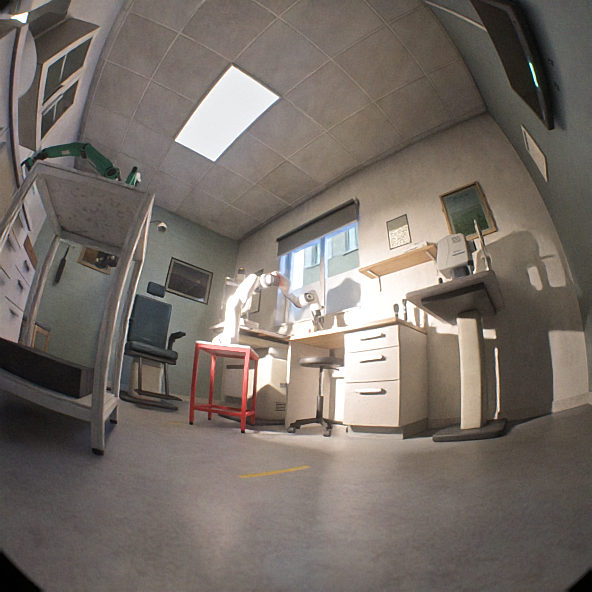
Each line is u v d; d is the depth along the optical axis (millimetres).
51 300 2189
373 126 2360
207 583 151
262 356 2450
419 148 2424
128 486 380
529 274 1391
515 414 1168
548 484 275
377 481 641
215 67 1740
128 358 2815
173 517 316
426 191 2240
